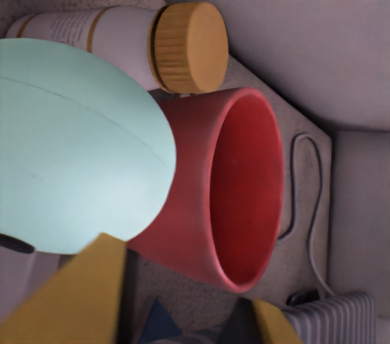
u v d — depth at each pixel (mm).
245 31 472
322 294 737
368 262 756
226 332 58
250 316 56
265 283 544
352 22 425
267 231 312
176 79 214
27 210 98
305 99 678
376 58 499
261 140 326
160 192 112
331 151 825
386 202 776
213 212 327
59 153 95
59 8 288
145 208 109
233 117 320
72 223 101
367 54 492
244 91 277
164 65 212
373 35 446
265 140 325
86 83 101
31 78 98
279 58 533
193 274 255
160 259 263
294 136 657
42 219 99
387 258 747
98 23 229
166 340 194
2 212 99
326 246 769
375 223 771
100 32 225
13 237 109
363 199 791
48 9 281
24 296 212
